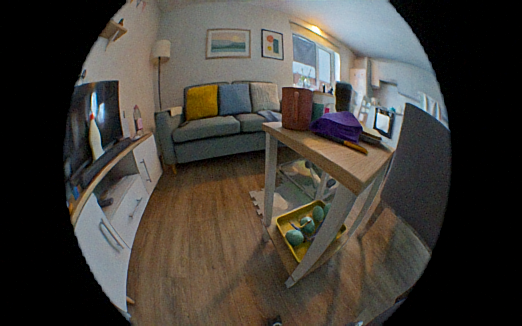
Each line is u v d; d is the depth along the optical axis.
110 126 0.352
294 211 0.526
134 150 0.497
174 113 0.974
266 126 0.331
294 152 1.570
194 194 0.876
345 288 0.263
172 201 0.780
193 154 1.067
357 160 0.146
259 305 0.285
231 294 0.324
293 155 1.489
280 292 0.333
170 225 0.594
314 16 1.193
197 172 1.158
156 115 0.862
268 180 0.406
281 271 0.422
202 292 0.307
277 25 1.408
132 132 0.821
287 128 0.288
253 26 1.331
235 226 0.655
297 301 0.284
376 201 0.679
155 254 0.393
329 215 0.165
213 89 1.307
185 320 0.154
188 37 1.097
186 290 0.292
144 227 0.514
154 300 0.165
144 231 0.489
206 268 0.417
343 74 2.239
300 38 1.766
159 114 0.808
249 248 0.536
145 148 0.640
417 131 0.142
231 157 1.452
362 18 0.565
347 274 0.322
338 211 0.147
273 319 0.202
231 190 0.939
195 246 0.511
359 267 0.323
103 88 0.193
